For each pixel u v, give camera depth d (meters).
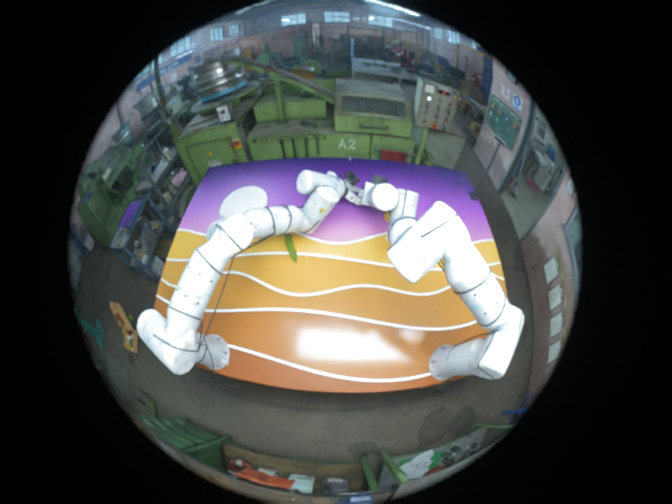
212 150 1.534
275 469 0.870
